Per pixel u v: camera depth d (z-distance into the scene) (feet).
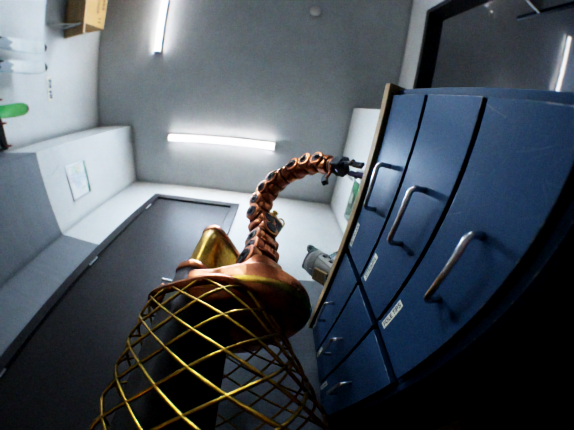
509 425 0.622
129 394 0.840
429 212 1.018
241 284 1.547
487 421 0.663
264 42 5.038
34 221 2.626
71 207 3.820
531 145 0.416
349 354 1.669
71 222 3.855
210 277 1.495
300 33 4.914
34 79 2.494
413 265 1.094
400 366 0.945
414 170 1.187
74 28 2.752
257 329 1.890
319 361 2.334
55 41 2.595
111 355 1.913
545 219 0.369
